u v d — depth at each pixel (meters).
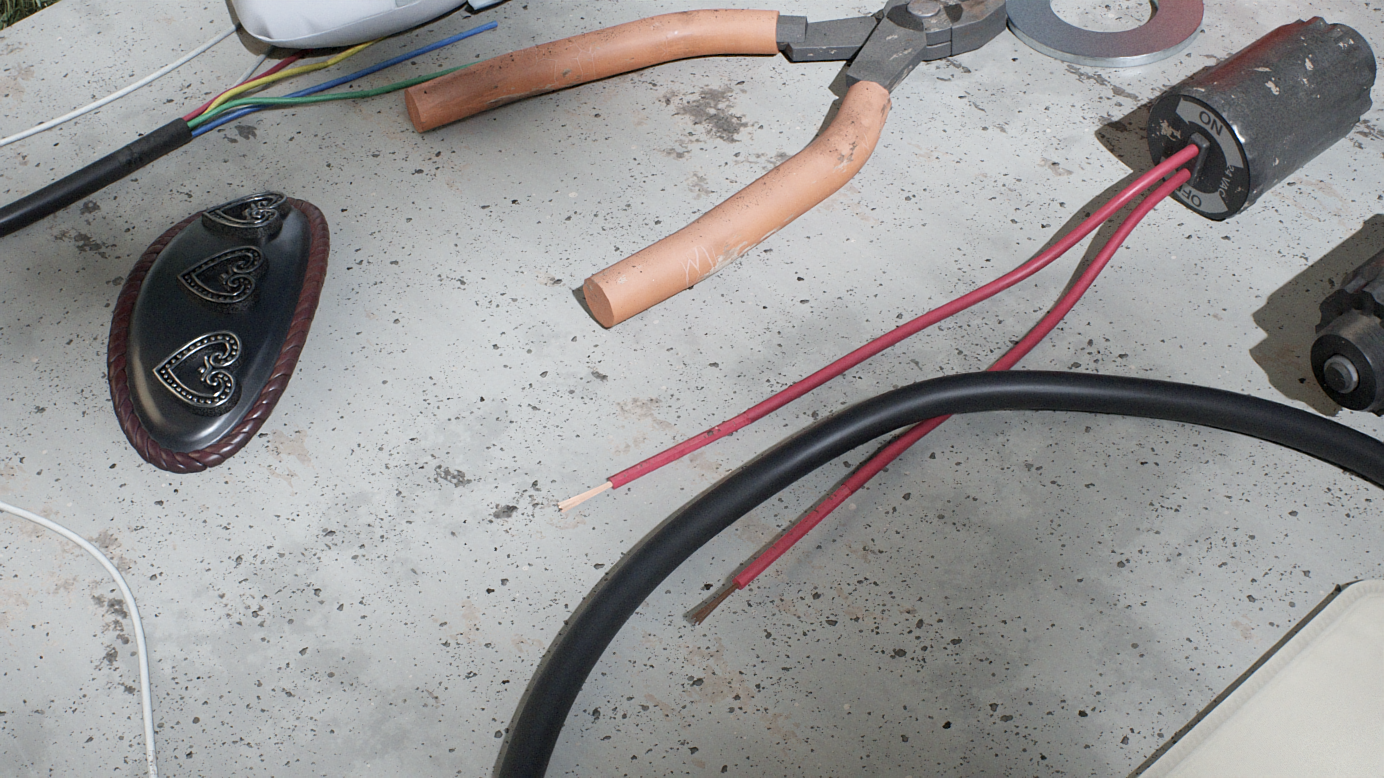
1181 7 0.518
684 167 0.489
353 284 0.467
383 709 0.371
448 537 0.403
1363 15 0.515
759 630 0.378
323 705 0.373
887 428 0.404
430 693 0.373
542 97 0.518
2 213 0.493
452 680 0.375
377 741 0.366
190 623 0.392
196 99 0.535
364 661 0.381
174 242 0.465
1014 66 0.509
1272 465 0.396
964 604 0.377
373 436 0.428
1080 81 0.502
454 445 0.423
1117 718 0.353
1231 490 0.392
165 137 0.512
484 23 0.548
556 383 0.435
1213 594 0.373
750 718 0.362
